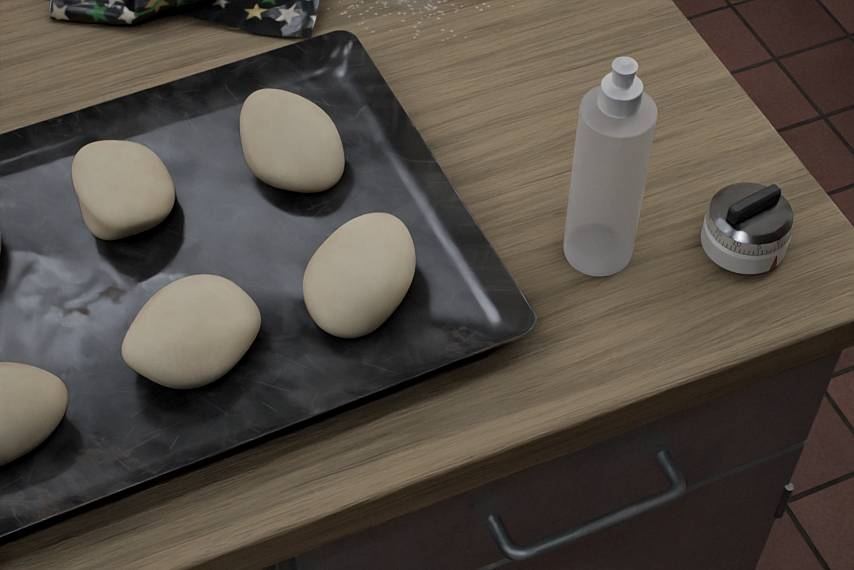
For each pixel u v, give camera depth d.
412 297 0.998
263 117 1.045
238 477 0.914
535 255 1.027
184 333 0.925
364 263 0.960
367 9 1.189
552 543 1.028
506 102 1.123
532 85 1.134
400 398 0.951
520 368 0.967
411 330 0.981
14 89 1.128
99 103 1.084
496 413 0.945
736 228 0.994
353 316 0.955
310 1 1.175
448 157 1.086
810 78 2.430
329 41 1.136
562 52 1.158
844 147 2.332
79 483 0.906
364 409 0.946
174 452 0.920
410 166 1.069
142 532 0.889
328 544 0.970
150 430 0.930
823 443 1.984
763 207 1.002
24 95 1.124
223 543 0.885
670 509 1.164
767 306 1.000
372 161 1.078
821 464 1.964
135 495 0.905
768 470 1.187
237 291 0.964
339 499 0.904
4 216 1.042
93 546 0.883
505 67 1.147
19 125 1.104
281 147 1.033
